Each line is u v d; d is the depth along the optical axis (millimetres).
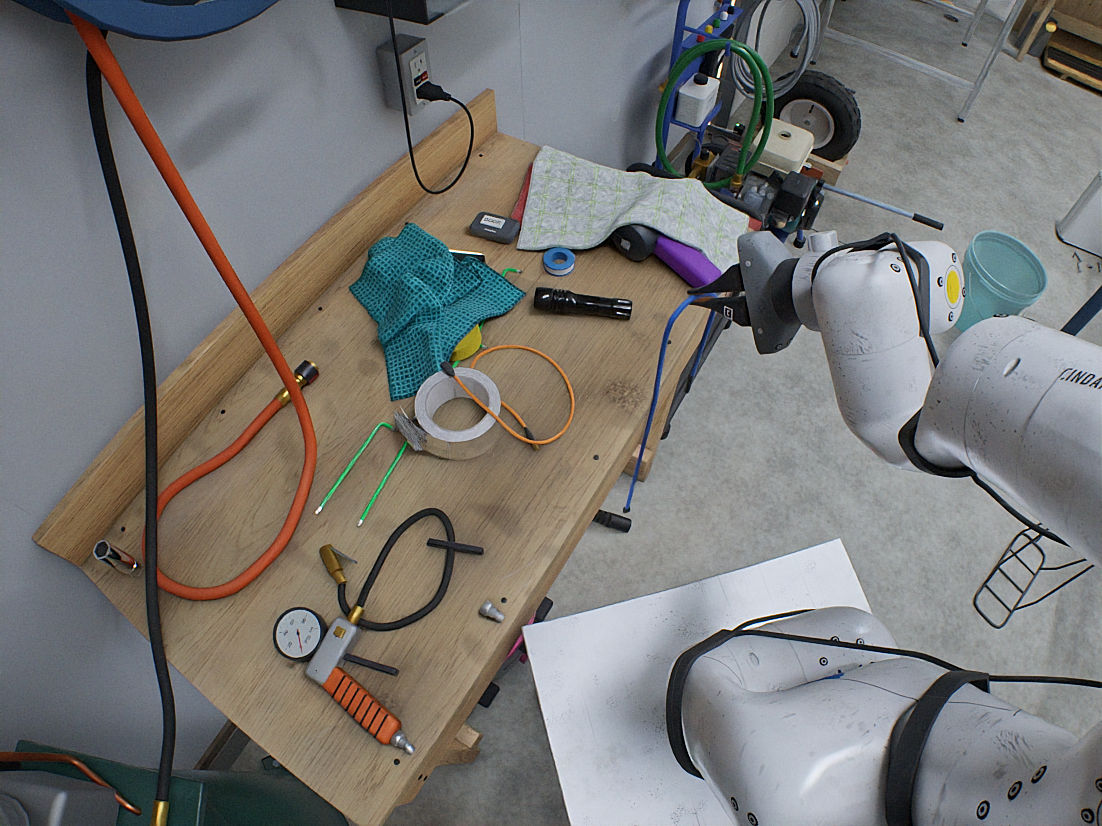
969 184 2480
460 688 632
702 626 704
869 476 1743
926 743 259
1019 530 1643
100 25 345
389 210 956
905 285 389
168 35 394
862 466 1759
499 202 1012
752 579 733
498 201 1013
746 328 2017
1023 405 232
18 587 630
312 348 858
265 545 709
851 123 2158
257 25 613
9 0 385
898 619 1524
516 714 1419
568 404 812
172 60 544
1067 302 2129
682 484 1732
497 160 1071
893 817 254
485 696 1363
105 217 567
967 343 280
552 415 804
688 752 393
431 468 764
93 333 616
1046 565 1583
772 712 305
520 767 1355
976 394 263
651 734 642
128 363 681
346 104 807
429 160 982
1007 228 2338
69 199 518
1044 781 173
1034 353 240
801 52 3018
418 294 825
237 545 707
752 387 1899
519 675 1467
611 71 1492
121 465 691
